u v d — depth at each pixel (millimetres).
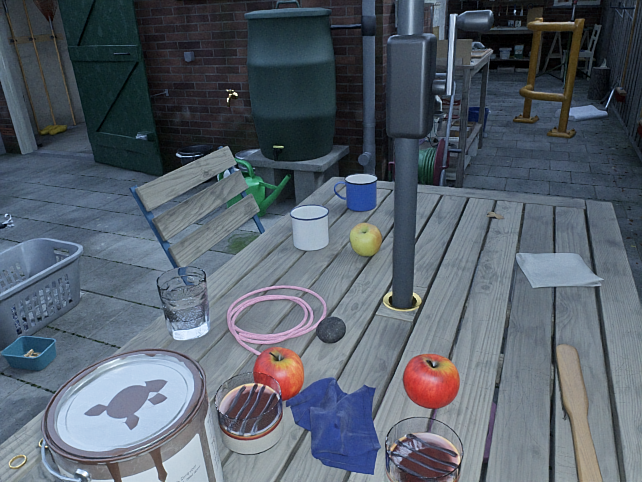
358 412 646
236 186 1551
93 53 4038
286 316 891
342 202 1372
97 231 3160
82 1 3906
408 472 527
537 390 678
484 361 739
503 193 1380
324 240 1108
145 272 2621
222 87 3865
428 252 1073
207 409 493
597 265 987
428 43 682
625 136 4734
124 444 435
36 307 2117
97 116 4347
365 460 585
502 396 671
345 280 979
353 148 3631
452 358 750
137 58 3732
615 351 744
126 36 3746
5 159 5002
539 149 4436
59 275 2190
